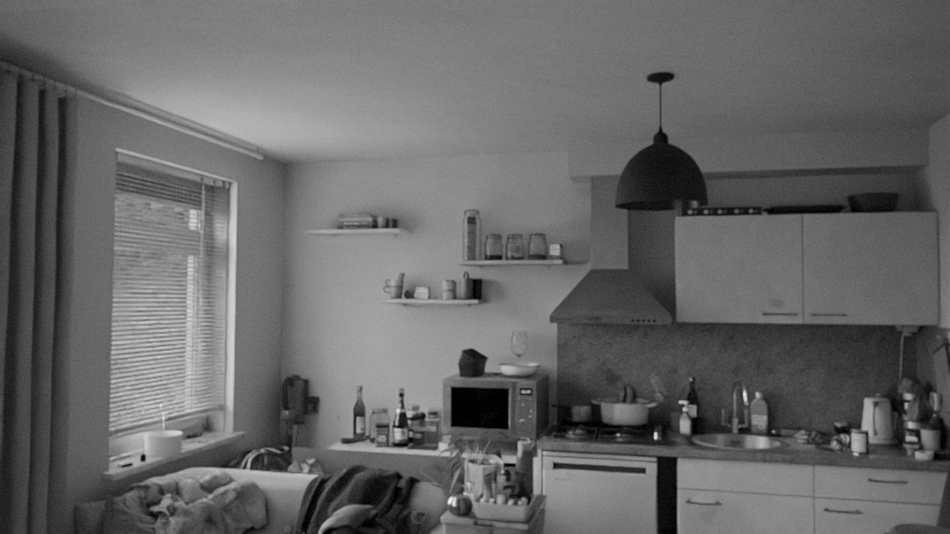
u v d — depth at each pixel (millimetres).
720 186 4185
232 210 4305
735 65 2782
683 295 3877
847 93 3146
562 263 4210
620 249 4059
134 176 3560
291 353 4777
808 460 3471
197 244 4195
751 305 3795
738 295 3812
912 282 3622
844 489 3450
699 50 2618
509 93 3177
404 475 3900
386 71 2881
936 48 2583
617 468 3720
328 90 3149
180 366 3923
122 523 2892
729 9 2249
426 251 4585
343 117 3615
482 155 4523
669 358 4211
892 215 3655
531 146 4270
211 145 4063
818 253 3729
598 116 3565
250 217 4444
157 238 3731
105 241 3289
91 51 2668
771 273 3778
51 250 2818
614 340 4288
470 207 4529
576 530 3733
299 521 3232
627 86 3063
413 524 3098
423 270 4585
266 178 4625
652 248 4261
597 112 3489
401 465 3904
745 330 4119
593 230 4098
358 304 4679
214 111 3514
